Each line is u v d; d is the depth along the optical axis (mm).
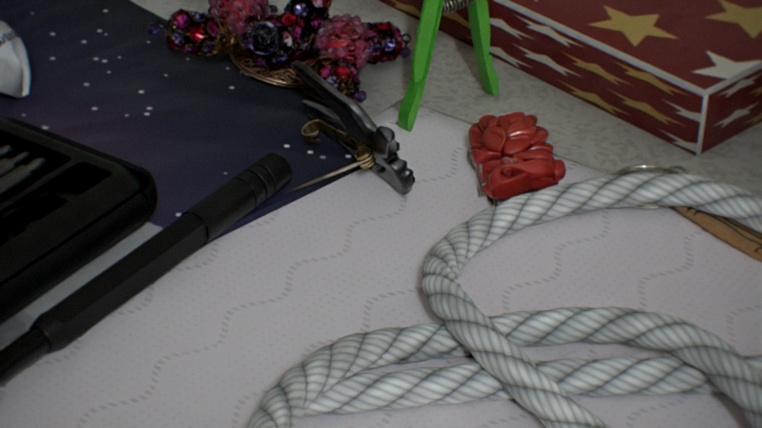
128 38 615
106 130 559
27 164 516
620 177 519
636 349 468
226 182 513
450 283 458
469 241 494
